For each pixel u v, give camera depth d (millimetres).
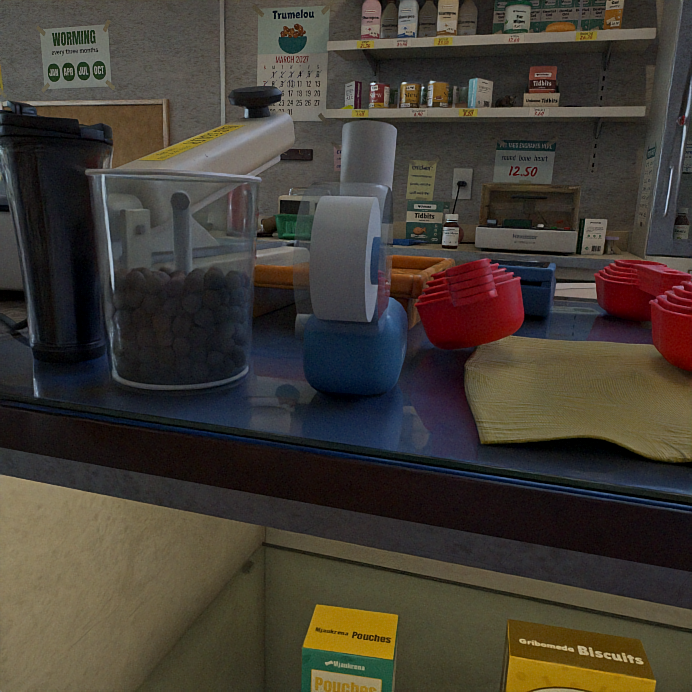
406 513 280
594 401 359
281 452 293
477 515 270
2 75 2863
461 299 353
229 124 693
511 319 431
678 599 259
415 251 1969
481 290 348
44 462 348
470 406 340
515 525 266
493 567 281
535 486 264
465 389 371
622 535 253
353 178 347
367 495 284
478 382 385
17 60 2822
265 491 300
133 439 317
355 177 346
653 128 1996
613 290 643
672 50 1802
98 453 326
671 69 1798
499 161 2305
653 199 1879
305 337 343
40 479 351
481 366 427
